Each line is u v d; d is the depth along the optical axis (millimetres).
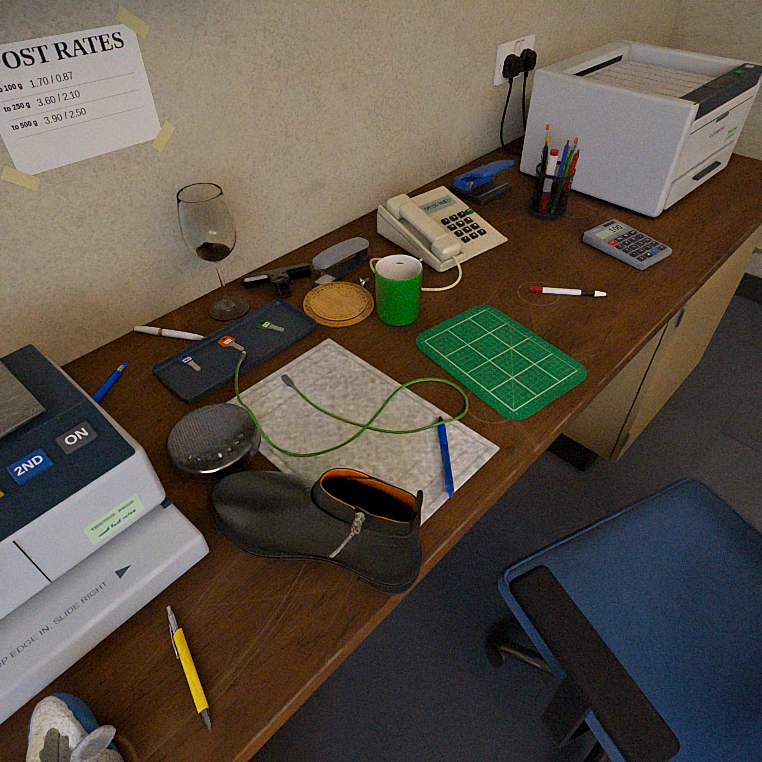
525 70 1384
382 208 1125
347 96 1060
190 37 804
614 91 1121
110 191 826
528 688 1213
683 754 733
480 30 1240
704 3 1847
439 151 1339
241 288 1046
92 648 576
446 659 1260
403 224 1130
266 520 615
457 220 1158
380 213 1135
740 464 1636
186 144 876
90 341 918
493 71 1342
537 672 1237
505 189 1290
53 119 729
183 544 610
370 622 593
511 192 1311
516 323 946
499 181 1319
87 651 563
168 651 572
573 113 1204
